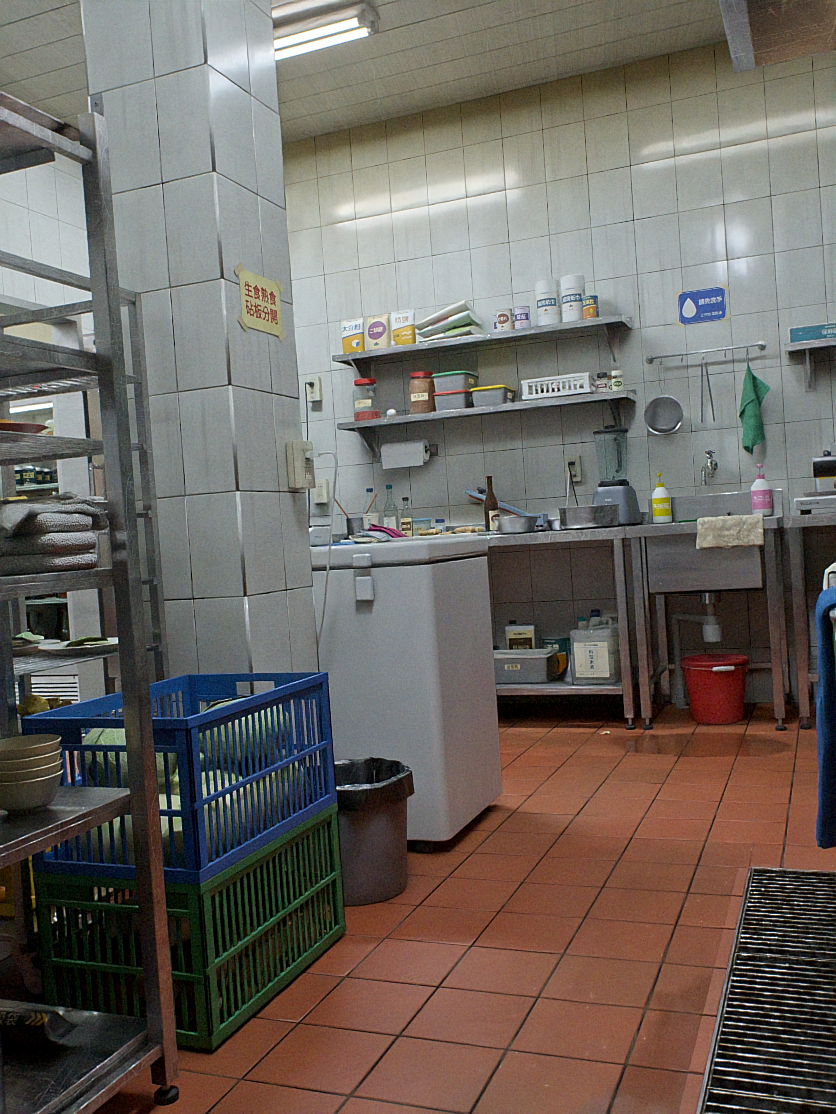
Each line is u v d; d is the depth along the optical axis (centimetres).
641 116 479.1
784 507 464.4
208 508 249.6
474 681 307.2
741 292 466.6
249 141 260.4
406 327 507.3
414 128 520.6
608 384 471.1
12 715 200.7
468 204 512.1
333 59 456.0
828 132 450.1
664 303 479.4
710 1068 164.8
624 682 432.0
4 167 170.4
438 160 516.8
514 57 466.3
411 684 280.9
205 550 250.5
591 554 498.0
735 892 239.0
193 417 249.9
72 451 251.2
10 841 140.6
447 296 518.5
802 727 409.6
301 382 551.3
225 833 187.6
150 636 257.7
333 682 289.7
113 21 252.8
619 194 484.6
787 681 461.8
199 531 250.9
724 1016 181.0
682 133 472.7
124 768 189.5
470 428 517.5
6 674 199.8
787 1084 157.9
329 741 226.6
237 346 249.6
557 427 501.0
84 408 512.7
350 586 286.3
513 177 503.0
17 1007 176.1
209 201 245.3
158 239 251.1
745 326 466.7
